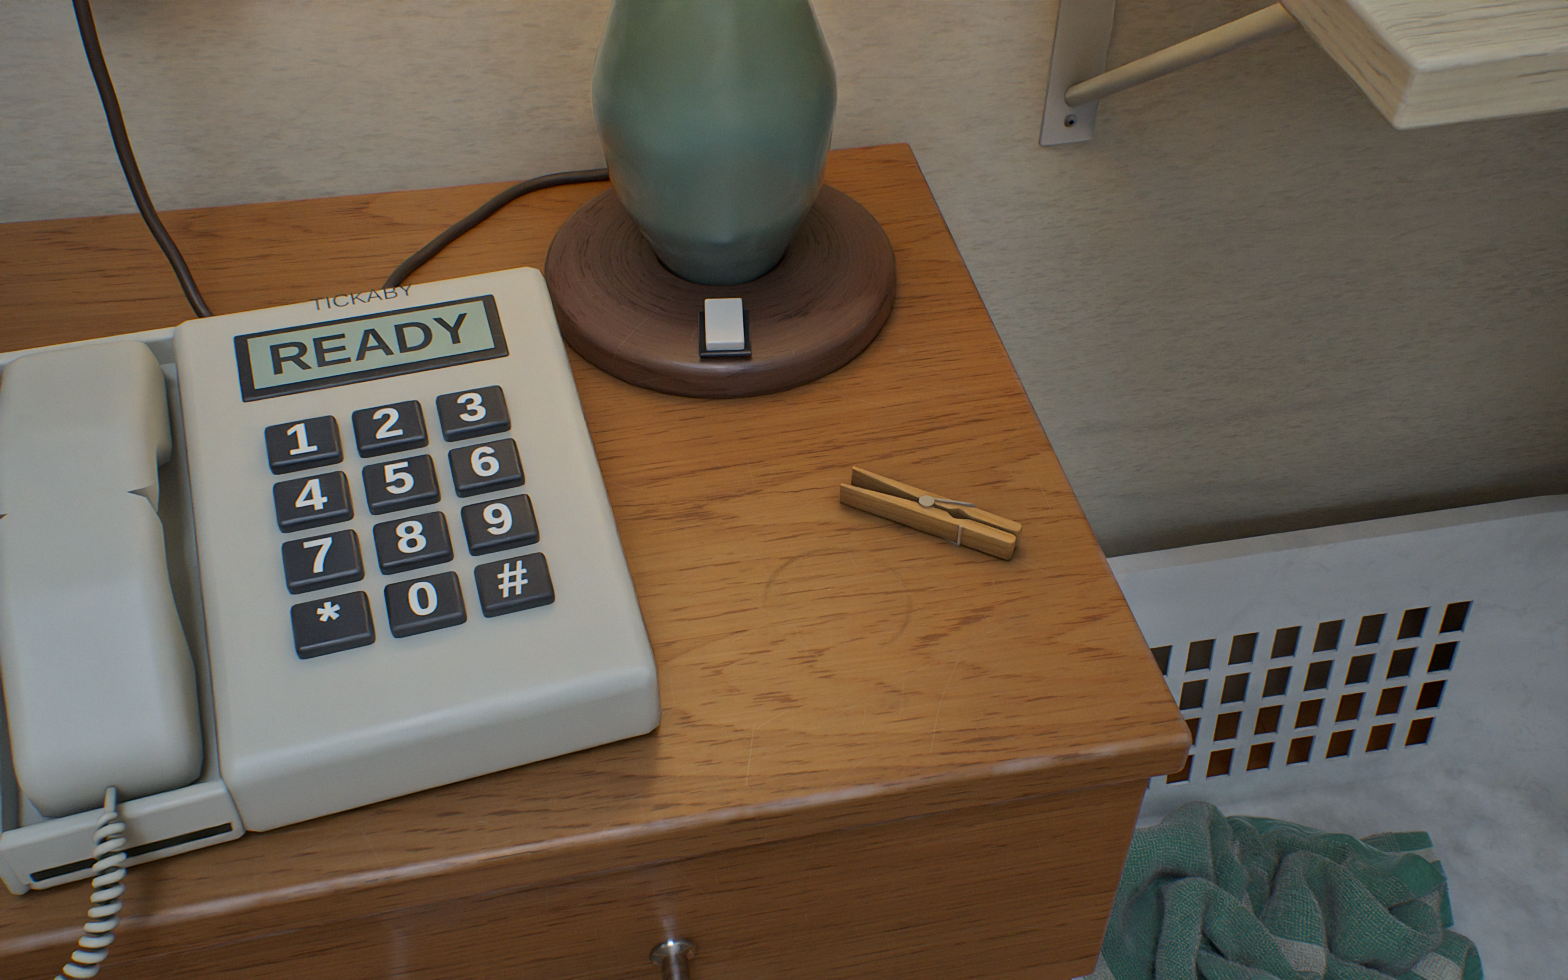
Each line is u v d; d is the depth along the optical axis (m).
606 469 0.611
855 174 0.768
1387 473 1.165
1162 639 1.122
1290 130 0.918
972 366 0.661
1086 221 0.933
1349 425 1.117
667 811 0.495
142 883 0.476
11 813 0.464
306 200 0.743
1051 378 1.020
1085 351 1.009
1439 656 1.351
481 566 0.503
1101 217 0.933
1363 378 1.084
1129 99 0.877
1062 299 0.973
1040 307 0.974
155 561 0.475
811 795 0.501
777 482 0.607
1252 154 0.924
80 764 0.451
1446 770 1.278
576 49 0.785
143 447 0.498
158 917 0.468
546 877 0.496
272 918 0.479
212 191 0.801
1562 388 1.136
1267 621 1.133
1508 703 1.231
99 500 0.481
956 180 0.891
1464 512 1.124
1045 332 0.990
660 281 0.663
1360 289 1.022
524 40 0.777
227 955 0.495
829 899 0.552
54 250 0.709
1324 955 1.106
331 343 0.557
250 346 0.553
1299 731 1.215
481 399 0.543
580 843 0.488
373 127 0.793
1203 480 1.127
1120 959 1.141
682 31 0.570
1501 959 1.162
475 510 0.515
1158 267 0.971
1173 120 0.894
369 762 0.476
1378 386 1.094
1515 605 1.177
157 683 0.461
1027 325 0.982
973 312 0.688
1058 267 0.954
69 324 0.671
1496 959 1.162
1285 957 1.096
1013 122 0.871
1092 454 1.082
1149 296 0.987
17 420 0.502
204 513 0.514
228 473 0.523
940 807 0.517
